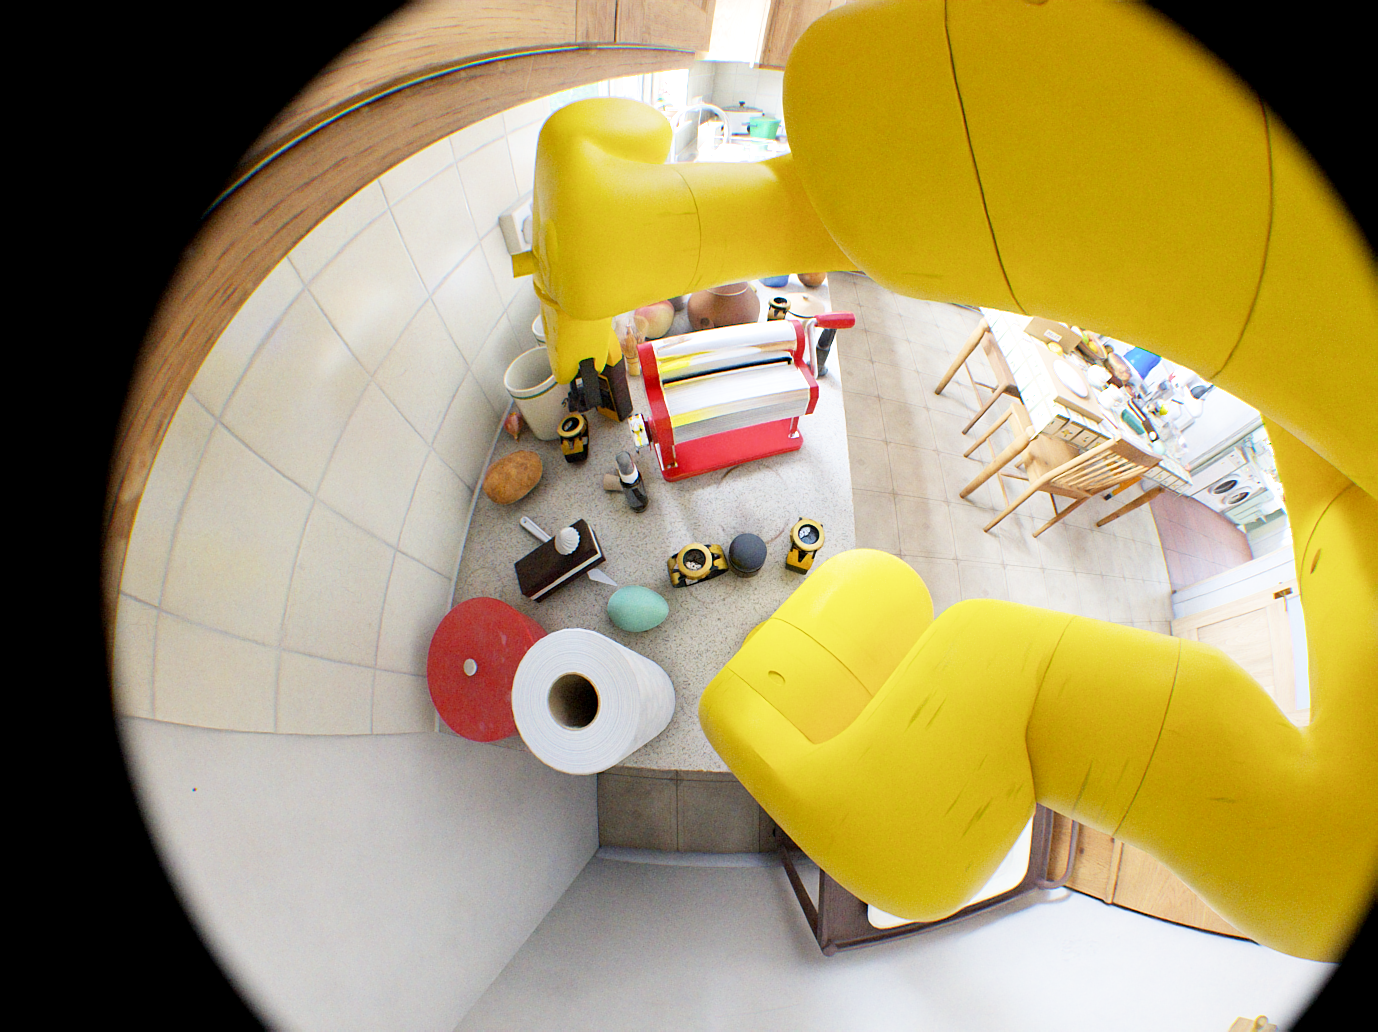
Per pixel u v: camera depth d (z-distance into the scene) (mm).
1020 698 118
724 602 522
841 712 198
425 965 191
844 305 2118
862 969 525
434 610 413
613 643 272
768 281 731
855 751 137
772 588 538
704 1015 382
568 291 115
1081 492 1368
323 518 201
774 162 123
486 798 504
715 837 1188
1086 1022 187
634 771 1215
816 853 120
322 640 202
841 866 110
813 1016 389
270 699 120
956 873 96
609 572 508
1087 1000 235
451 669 360
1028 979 362
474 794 470
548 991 347
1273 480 2074
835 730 197
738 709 190
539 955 444
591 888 800
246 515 99
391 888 210
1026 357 1172
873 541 1621
